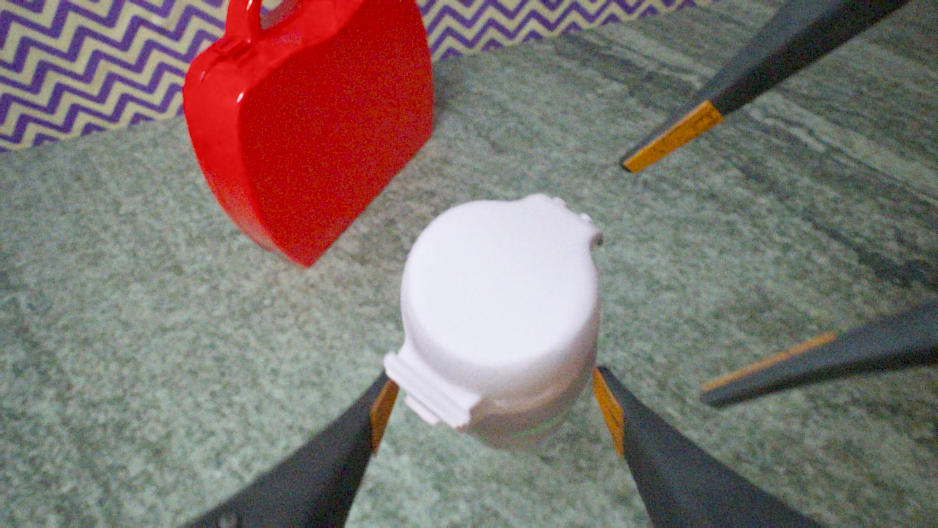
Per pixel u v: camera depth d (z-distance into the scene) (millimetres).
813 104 700
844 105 695
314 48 475
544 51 807
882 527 407
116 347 542
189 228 634
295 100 479
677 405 473
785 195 610
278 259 598
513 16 790
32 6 624
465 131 709
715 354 499
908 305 518
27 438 490
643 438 119
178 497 451
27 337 556
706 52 782
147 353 536
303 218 546
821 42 172
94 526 441
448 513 431
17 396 516
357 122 563
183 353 534
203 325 552
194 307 566
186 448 476
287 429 481
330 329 540
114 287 588
